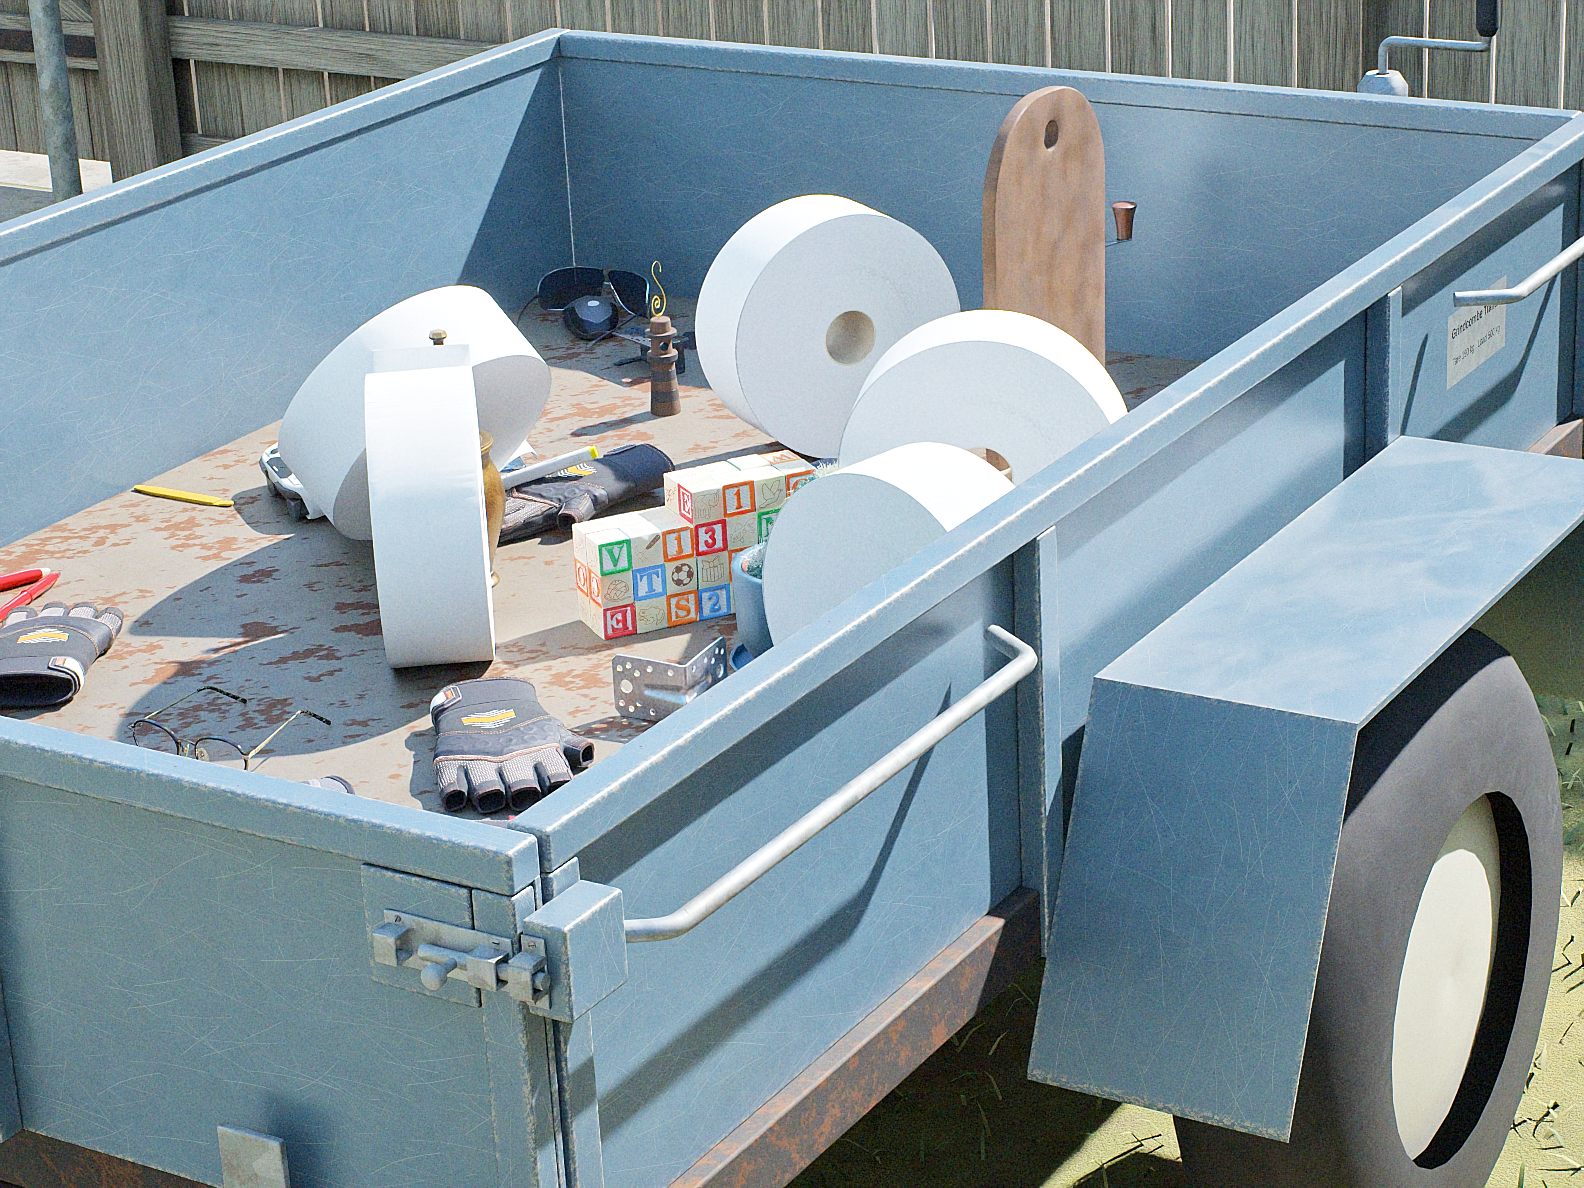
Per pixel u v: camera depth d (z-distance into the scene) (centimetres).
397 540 285.1
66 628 302.4
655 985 211.8
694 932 214.9
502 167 393.8
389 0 620.6
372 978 201.3
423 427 287.6
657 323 357.6
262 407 363.4
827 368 341.1
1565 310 342.3
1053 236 320.5
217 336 355.5
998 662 245.8
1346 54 514.7
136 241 342.8
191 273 350.6
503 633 305.4
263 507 340.0
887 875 236.0
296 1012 208.9
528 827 195.7
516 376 320.5
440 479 285.6
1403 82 413.6
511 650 301.5
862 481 265.4
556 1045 200.1
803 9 575.8
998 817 249.4
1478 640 281.4
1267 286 362.3
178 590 319.5
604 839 204.4
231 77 646.1
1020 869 253.9
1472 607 263.5
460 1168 206.0
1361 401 298.7
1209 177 361.5
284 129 360.2
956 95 374.1
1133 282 370.5
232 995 211.4
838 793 215.4
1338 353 292.5
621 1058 209.7
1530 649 313.0
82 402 339.6
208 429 356.4
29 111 672.8
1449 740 270.0
